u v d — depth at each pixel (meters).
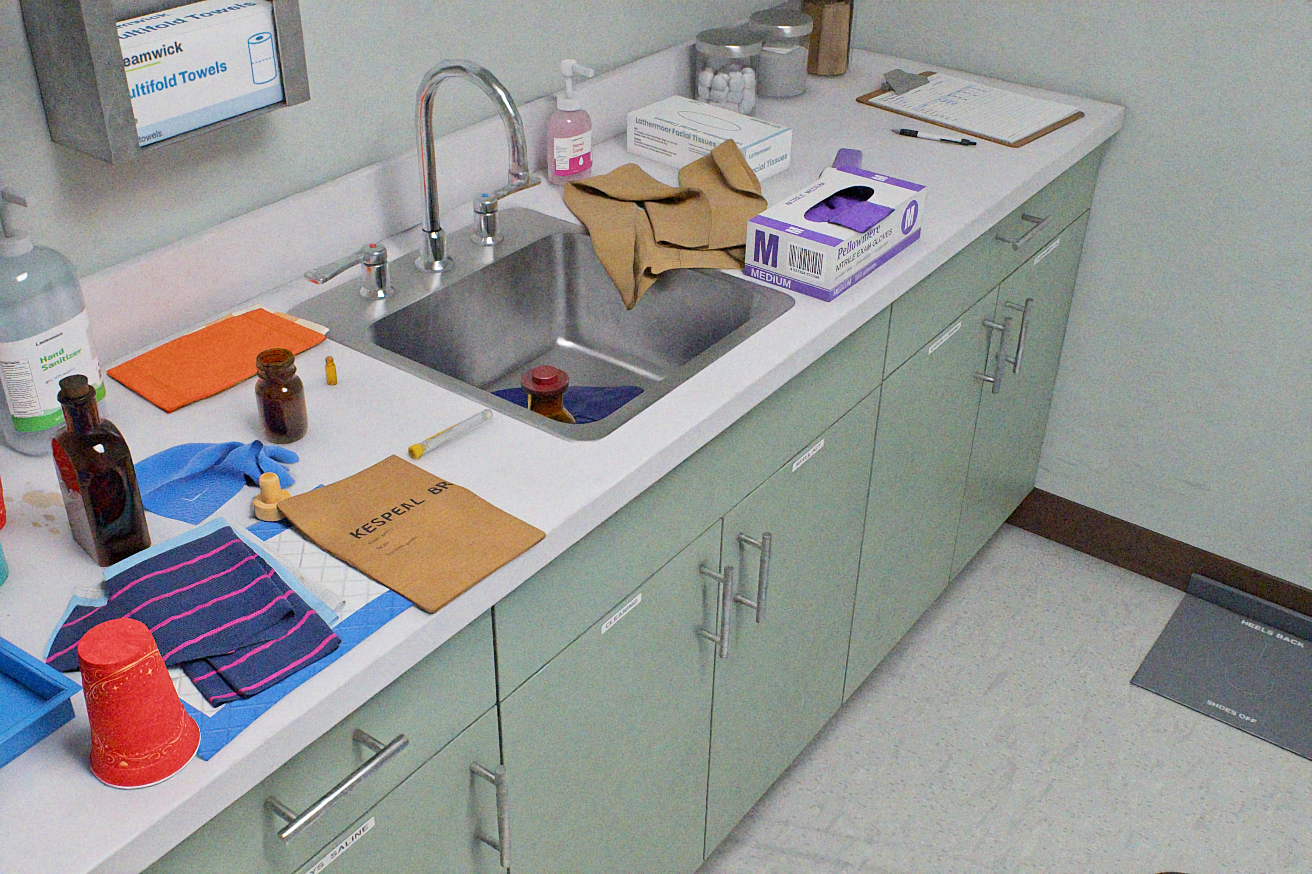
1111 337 2.533
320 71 1.657
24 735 1.014
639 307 1.818
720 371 1.526
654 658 1.596
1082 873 2.073
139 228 1.521
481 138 1.896
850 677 2.211
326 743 1.140
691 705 1.729
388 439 1.395
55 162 1.411
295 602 1.137
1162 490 2.606
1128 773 2.249
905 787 2.213
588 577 1.406
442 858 1.355
